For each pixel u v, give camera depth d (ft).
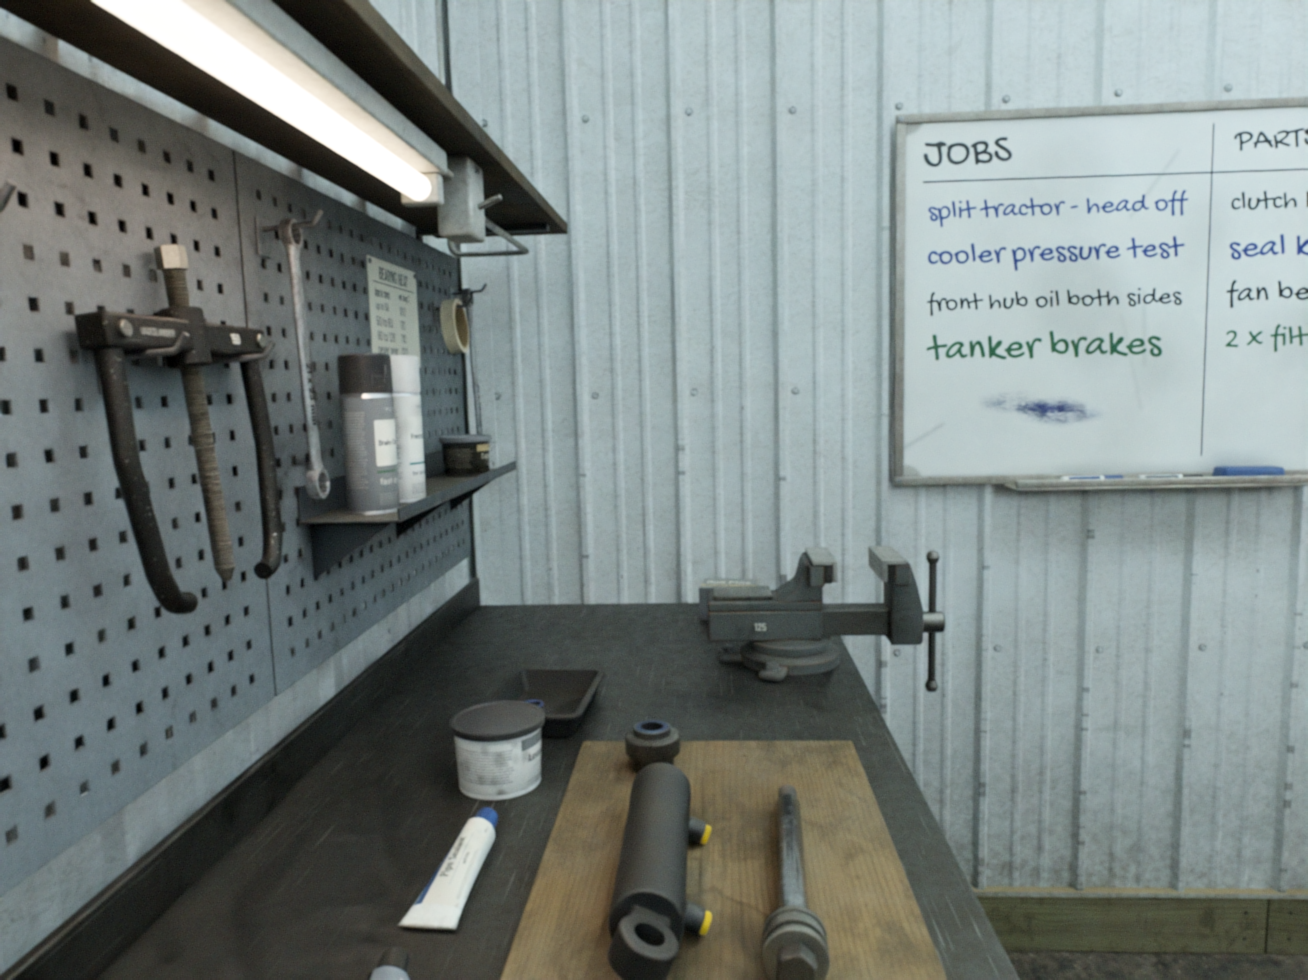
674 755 3.418
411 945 2.477
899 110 6.406
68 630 2.282
